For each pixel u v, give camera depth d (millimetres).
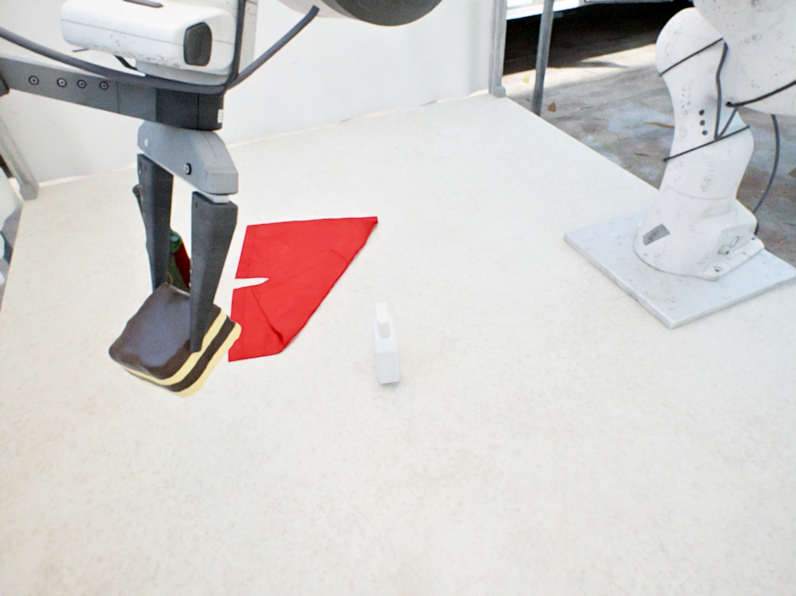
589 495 653
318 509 655
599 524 626
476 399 770
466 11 1488
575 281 958
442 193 1209
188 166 358
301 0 367
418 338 867
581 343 844
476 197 1190
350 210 1171
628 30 4454
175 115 362
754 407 740
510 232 1082
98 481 697
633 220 1065
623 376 790
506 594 574
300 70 1409
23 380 836
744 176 2600
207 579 599
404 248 1056
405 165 1318
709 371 791
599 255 984
